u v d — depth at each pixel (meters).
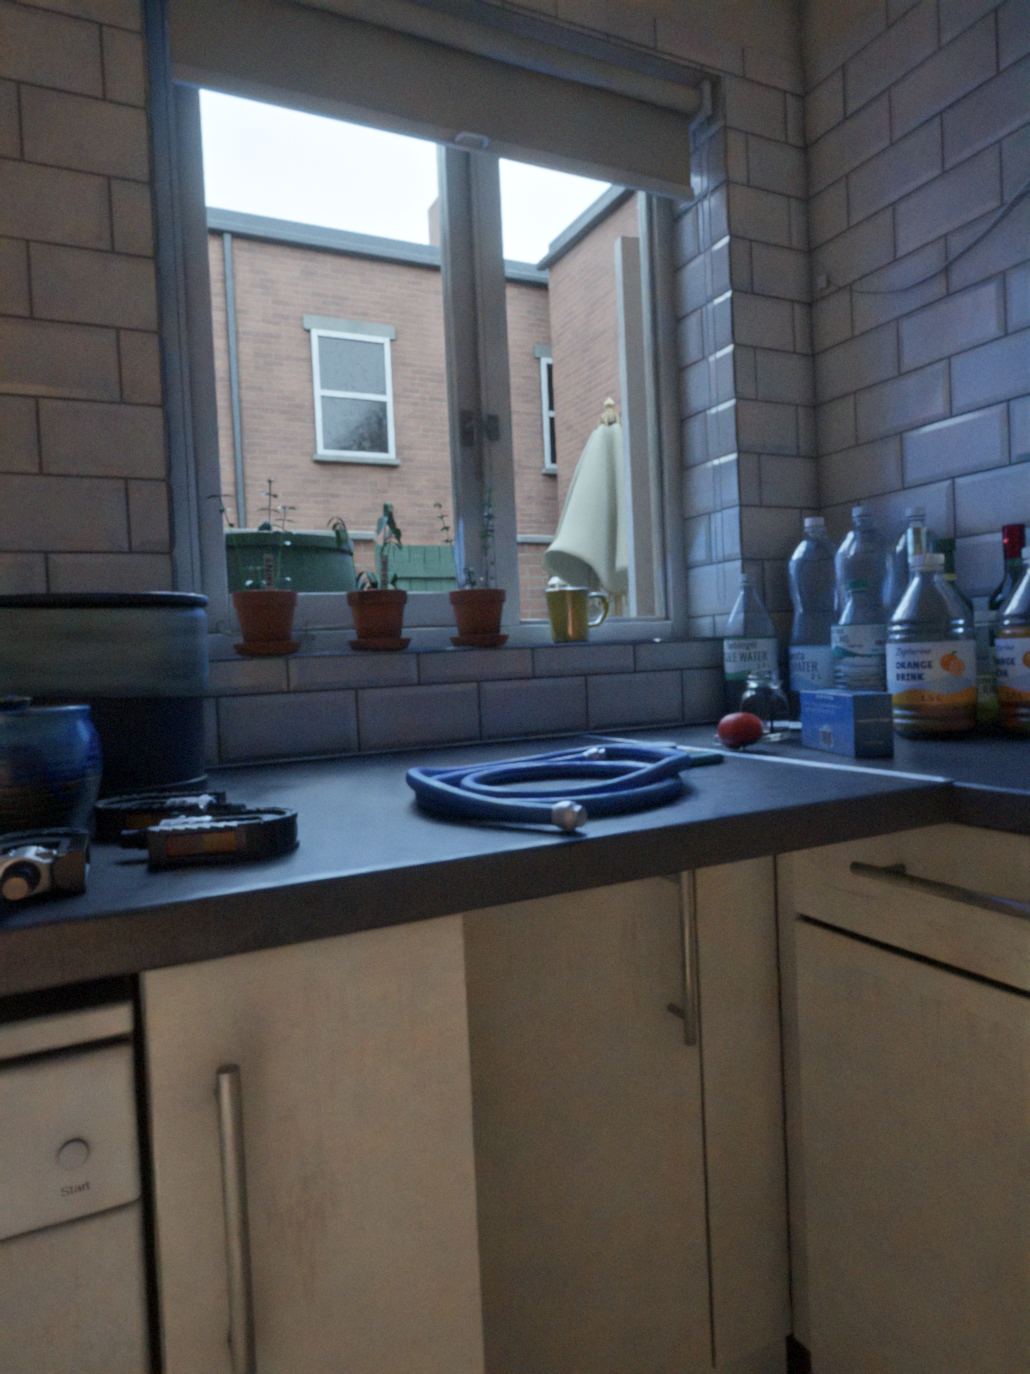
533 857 0.634
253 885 0.558
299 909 0.560
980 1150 0.850
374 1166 0.603
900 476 1.542
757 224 1.646
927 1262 0.913
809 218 1.696
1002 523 1.374
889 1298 0.961
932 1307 0.911
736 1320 1.093
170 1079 0.545
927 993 0.896
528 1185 0.964
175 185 1.351
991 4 1.347
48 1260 0.522
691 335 1.723
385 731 1.327
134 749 0.926
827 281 1.667
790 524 1.683
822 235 1.669
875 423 1.581
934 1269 0.906
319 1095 0.586
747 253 1.636
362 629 1.330
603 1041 1.006
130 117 1.170
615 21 1.506
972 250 1.395
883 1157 0.959
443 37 1.400
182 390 1.358
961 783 0.828
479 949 0.937
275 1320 0.573
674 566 1.768
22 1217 0.511
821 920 1.024
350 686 1.307
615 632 1.707
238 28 1.285
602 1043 1.005
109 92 1.160
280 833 0.647
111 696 0.904
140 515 1.176
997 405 1.373
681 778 0.847
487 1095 0.942
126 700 0.921
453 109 1.435
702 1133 1.069
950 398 1.448
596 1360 1.003
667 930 1.045
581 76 1.511
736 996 1.092
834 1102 1.020
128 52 1.168
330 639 1.459
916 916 0.903
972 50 1.376
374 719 1.320
